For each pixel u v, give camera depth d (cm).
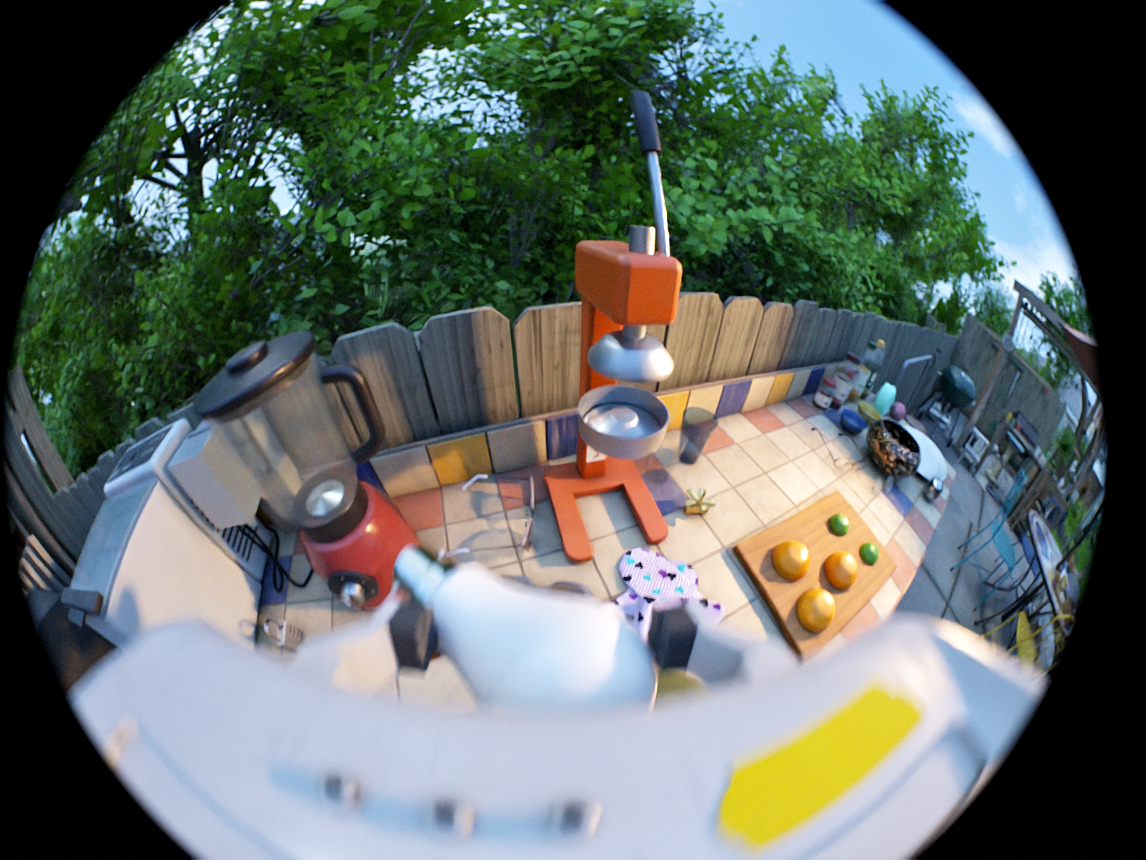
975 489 131.2
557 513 50.7
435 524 51.5
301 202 116.2
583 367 43.6
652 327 54.4
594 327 38.1
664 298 26.3
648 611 37.0
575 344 52.2
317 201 138.5
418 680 31.7
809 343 73.1
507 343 48.3
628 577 43.2
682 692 28.1
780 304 59.9
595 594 42.1
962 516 116.2
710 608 37.1
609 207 261.2
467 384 50.5
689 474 59.4
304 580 40.7
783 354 71.5
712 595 40.4
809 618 31.6
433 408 56.8
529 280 318.6
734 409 72.9
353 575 31.8
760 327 62.8
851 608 32.0
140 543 13.5
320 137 236.8
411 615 7.8
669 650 7.4
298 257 144.1
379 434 29.9
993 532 57.9
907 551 37.6
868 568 36.3
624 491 55.0
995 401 164.7
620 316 27.1
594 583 43.4
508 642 7.8
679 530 49.7
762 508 51.8
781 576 39.2
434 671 33.0
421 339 43.2
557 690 6.4
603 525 51.3
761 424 71.3
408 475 53.7
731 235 190.9
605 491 55.8
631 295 25.7
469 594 9.4
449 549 47.9
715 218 191.3
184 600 18.3
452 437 52.5
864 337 83.1
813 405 78.8
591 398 41.6
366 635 6.4
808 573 38.6
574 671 6.7
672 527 50.3
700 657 7.1
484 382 51.3
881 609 31.1
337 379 24.7
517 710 6.3
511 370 51.6
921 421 224.9
